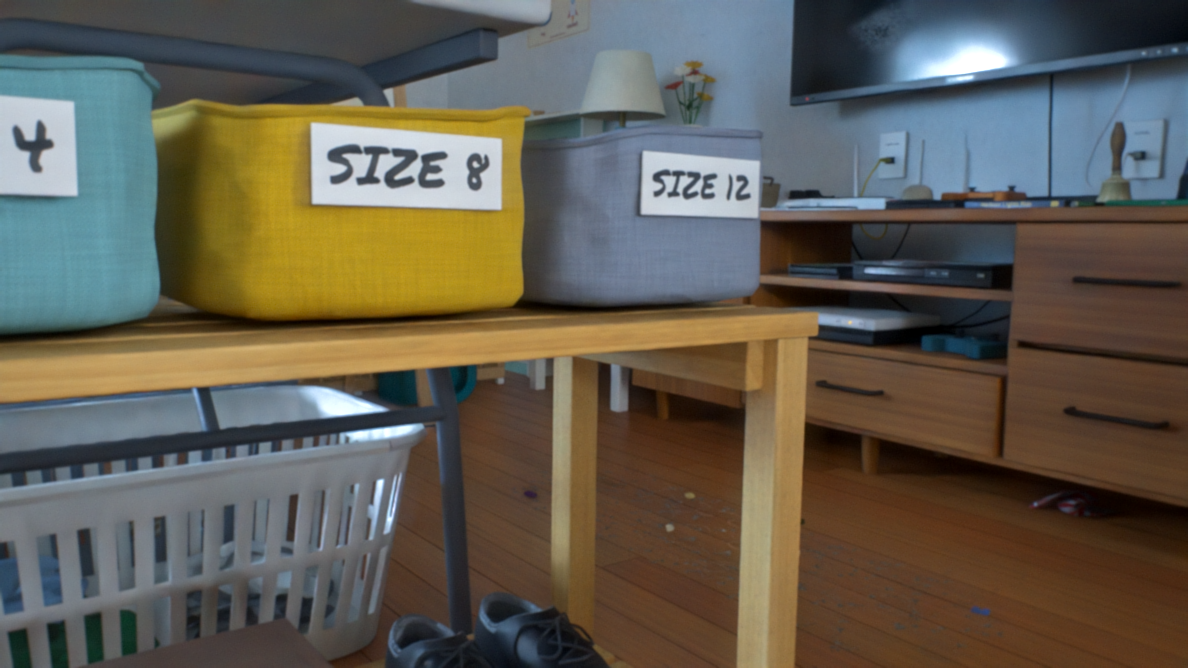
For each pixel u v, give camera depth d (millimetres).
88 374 391
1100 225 1469
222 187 469
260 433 859
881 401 1816
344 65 903
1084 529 1576
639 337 574
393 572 1326
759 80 2642
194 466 897
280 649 639
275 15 869
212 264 478
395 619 1167
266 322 536
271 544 975
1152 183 1825
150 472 872
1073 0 1799
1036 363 1563
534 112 3365
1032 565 1398
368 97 921
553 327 536
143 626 911
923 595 1274
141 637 913
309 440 1333
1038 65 1861
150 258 440
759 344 669
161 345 426
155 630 1116
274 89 1340
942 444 1713
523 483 1804
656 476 1872
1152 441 1422
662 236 606
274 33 950
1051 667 1066
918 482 1860
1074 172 1945
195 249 493
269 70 862
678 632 1143
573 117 3270
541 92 3536
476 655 689
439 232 505
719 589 1283
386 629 1137
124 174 418
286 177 458
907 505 1700
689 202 609
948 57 2018
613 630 1145
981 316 2129
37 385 380
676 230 613
